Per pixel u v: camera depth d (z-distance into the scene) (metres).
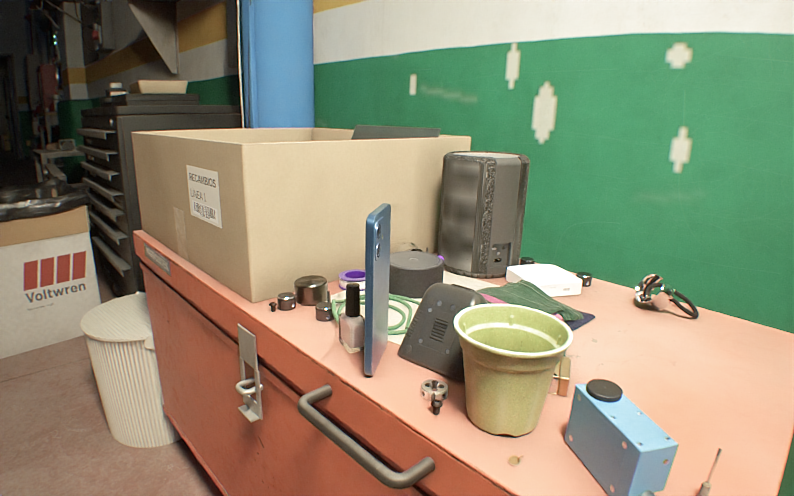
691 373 0.454
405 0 1.101
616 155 0.807
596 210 0.854
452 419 0.387
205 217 0.683
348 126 1.350
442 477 0.362
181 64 2.227
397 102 1.185
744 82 0.635
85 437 1.181
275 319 0.570
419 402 0.410
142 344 1.077
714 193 0.698
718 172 0.688
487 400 0.357
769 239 0.649
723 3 0.631
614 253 0.842
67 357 1.579
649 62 0.733
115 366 1.082
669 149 0.738
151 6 2.111
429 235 0.832
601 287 0.697
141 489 1.023
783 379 0.434
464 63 1.012
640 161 0.778
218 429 0.802
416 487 0.401
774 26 0.586
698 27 0.666
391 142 0.718
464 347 0.360
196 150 0.666
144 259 0.940
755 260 0.668
